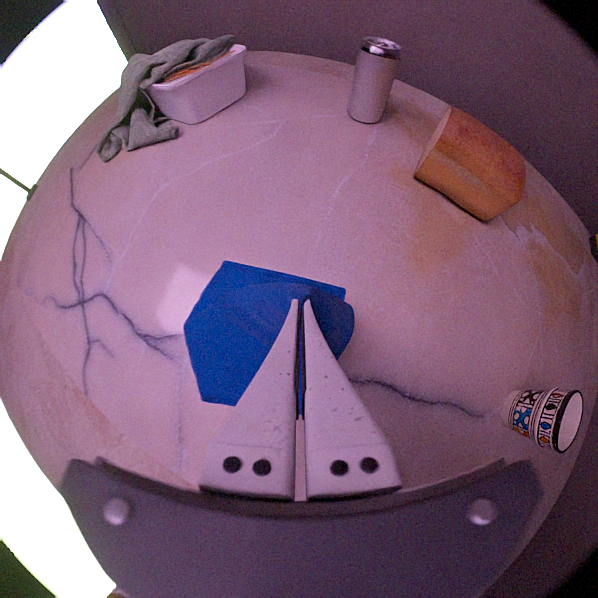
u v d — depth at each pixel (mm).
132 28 292
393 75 213
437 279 270
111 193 290
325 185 290
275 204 283
